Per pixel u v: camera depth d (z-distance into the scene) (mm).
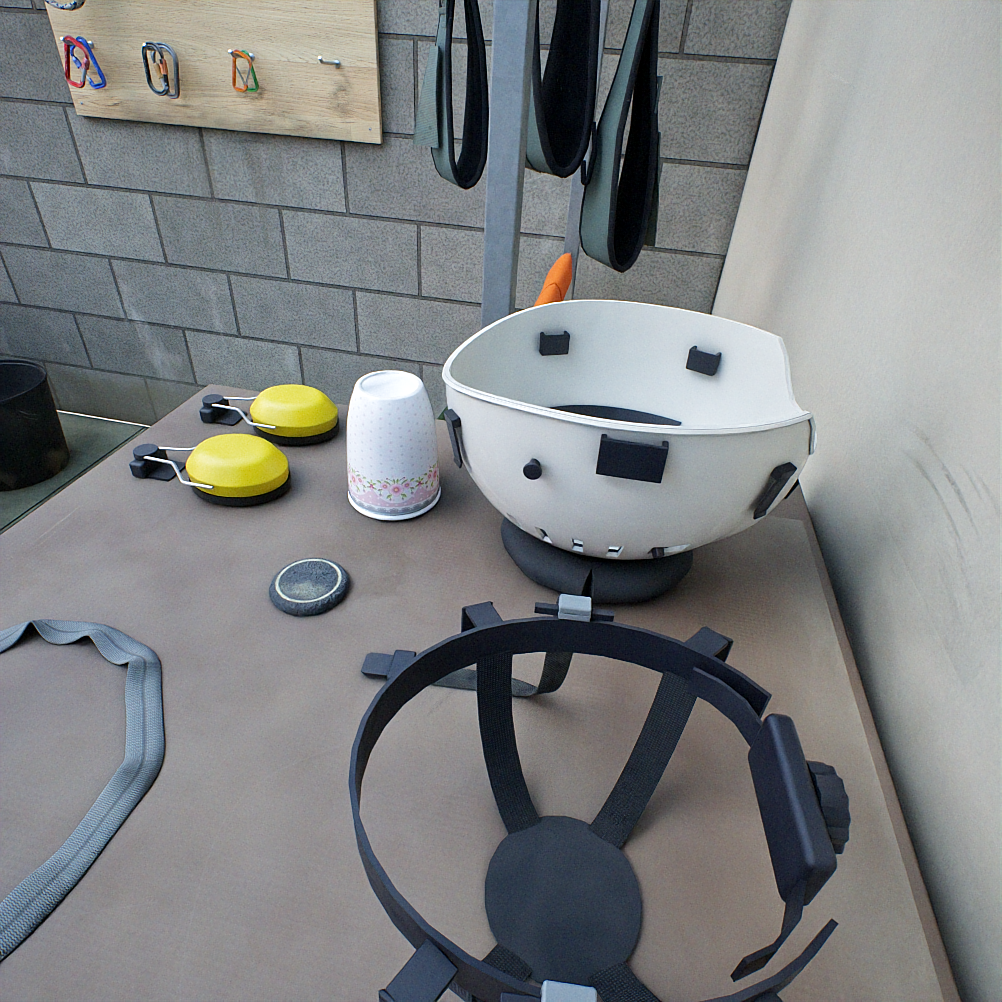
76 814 340
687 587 513
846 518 571
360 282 1810
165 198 1792
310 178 1676
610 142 763
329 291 1846
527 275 1698
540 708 411
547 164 776
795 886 229
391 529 552
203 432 665
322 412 649
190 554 512
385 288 1804
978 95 466
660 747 338
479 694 331
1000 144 425
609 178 776
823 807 238
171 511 555
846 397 621
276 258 1823
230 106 1599
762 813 261
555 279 1297
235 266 1865
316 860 328
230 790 356
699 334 517
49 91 1692
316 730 389
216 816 344
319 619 463
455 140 1550
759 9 1294
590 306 530
